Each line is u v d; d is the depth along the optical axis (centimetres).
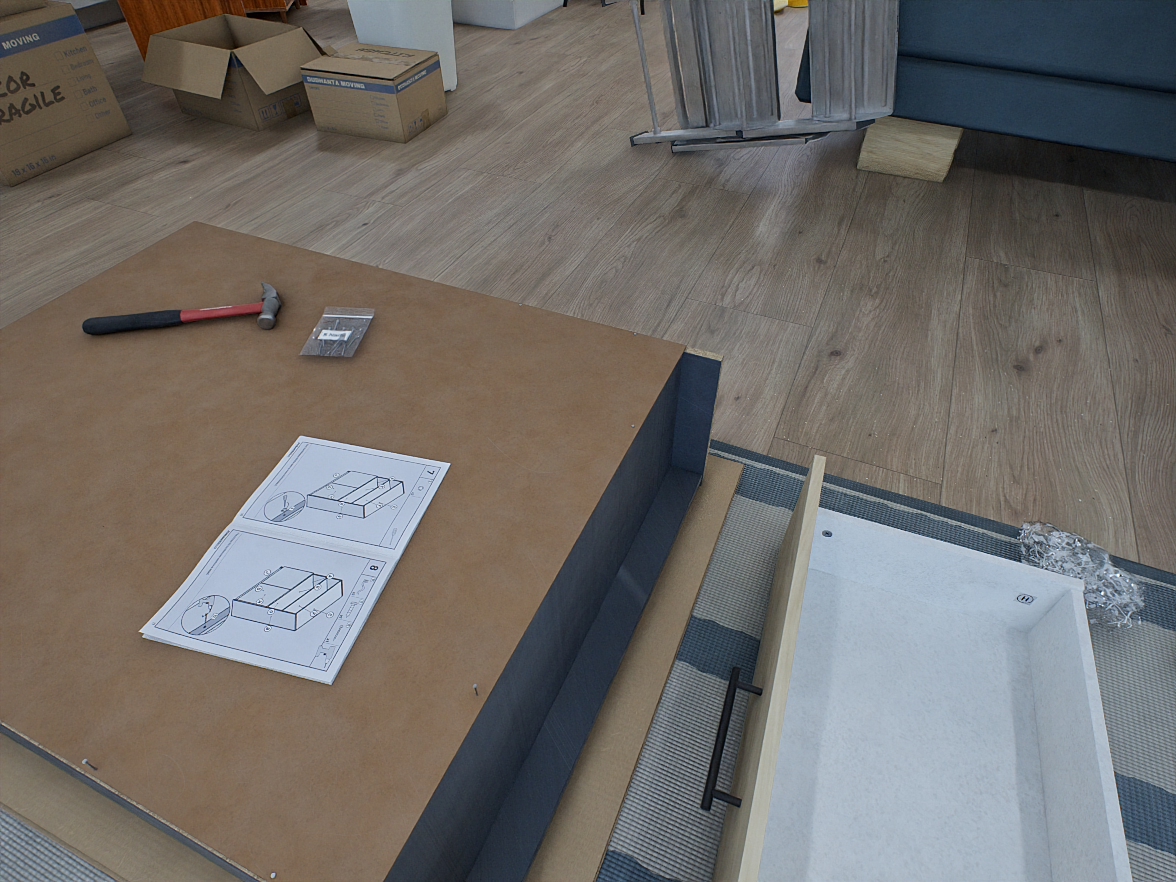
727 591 105.7
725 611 103.2
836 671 94.0
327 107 233.5
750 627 101.3
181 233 127.8
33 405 93.5
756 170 216.4
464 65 293.3
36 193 206.7
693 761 87.7
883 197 202.6
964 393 139.5
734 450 127.4
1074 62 170.0
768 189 206.7
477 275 172.5
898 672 94.1
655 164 219.9
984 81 180.8
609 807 83.1
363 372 98.2
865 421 133.7
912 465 125.3
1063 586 90.5
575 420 90.8
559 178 212.8
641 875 78.7
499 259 178.1
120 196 205.0
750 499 118.9
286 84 234.2
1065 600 90.7
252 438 88.7
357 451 86.6
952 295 165.2
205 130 242.0
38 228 191.0
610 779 85.4
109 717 62.7
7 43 199.2
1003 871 77.5
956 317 158.6
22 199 203.9
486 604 71.0
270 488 82.0
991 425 132.8
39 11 204.6
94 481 83.4
